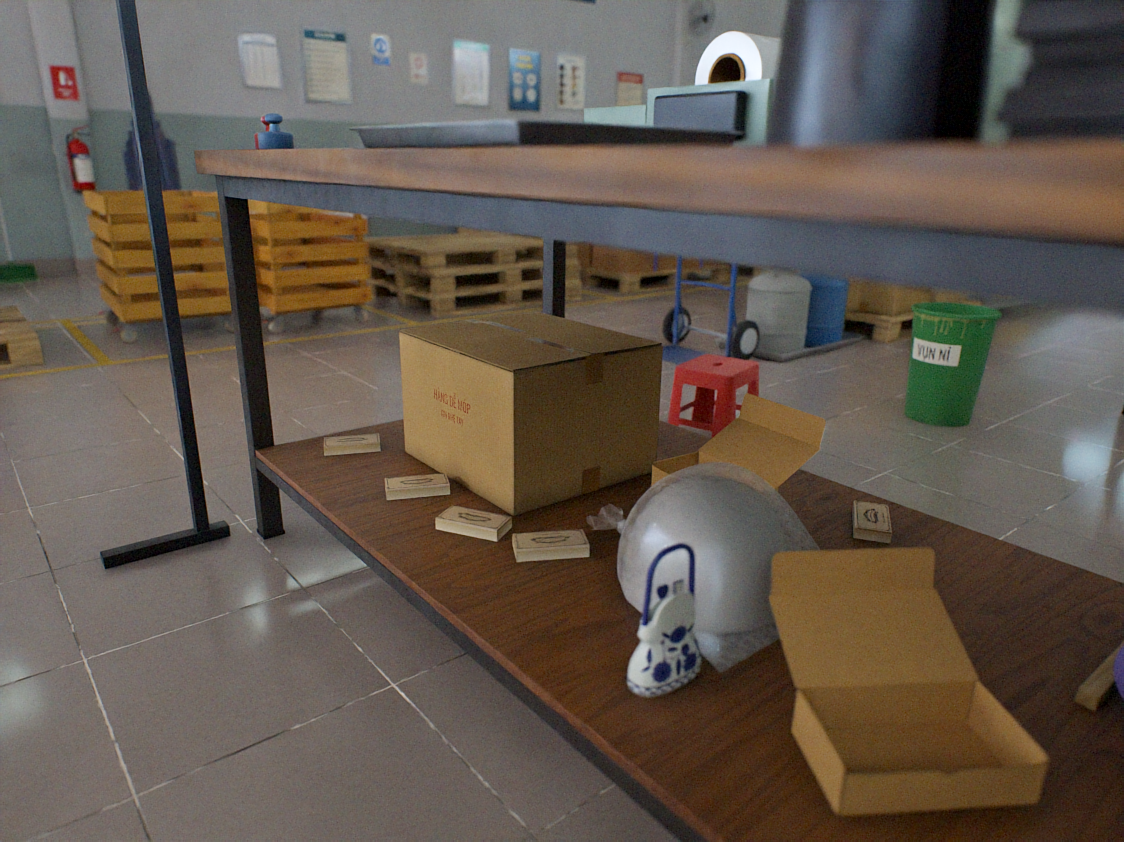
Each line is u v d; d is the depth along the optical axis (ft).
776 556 3.365
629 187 2.253
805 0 2.170
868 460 8.302
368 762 4.023
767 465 5.233
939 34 2.009
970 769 2.715
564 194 2.482
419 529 4.829
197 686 4.578
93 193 13.020
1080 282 1.505
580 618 3.913
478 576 4.293
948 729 3.172
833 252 1.902
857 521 4.863
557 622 3.875
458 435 5.388
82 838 3.547
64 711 4.355
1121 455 8.573
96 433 8.720
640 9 30.246
